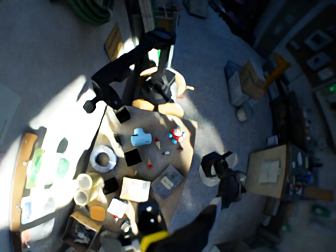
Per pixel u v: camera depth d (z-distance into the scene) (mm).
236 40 1256
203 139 1219
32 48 246
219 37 1442
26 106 294
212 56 1419
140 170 649
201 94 1356
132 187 586
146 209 205
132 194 575
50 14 234
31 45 238
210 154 539
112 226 593
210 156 536
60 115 446
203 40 1546
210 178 471
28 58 248
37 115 342
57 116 431
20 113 281
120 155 705
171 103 933
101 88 345
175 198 546
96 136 819
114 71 327
